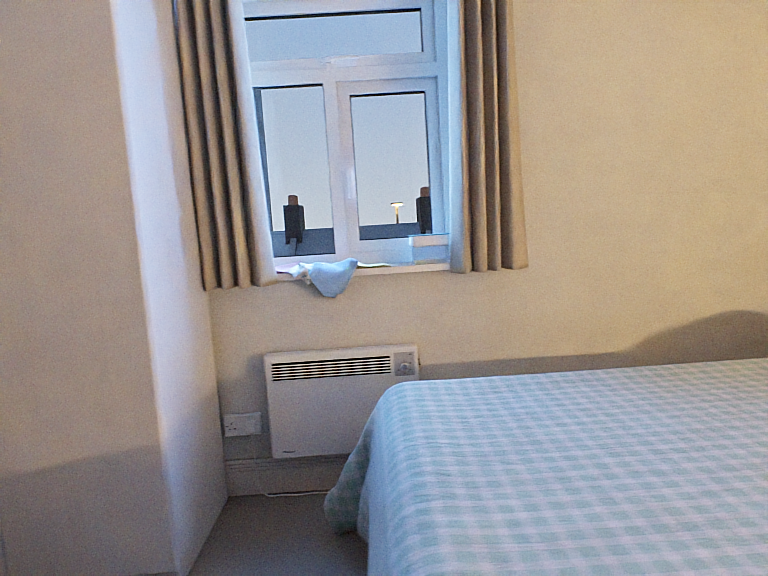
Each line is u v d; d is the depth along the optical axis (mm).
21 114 1483
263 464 2236
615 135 2142
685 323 2235
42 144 1493
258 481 2218
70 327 1551
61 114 1485
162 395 1622
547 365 2239
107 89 1481
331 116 2265
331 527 1965
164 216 1731
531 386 1603
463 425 1333
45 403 1574
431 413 1416
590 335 2230
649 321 2230
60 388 1570
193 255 1988
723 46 2115
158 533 1627
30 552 1623
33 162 1498
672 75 2122
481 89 1975
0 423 1577
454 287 2193
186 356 1847
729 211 2188
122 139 1497
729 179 2173
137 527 1623
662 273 2209
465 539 851
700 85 2129
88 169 1504
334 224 2315
